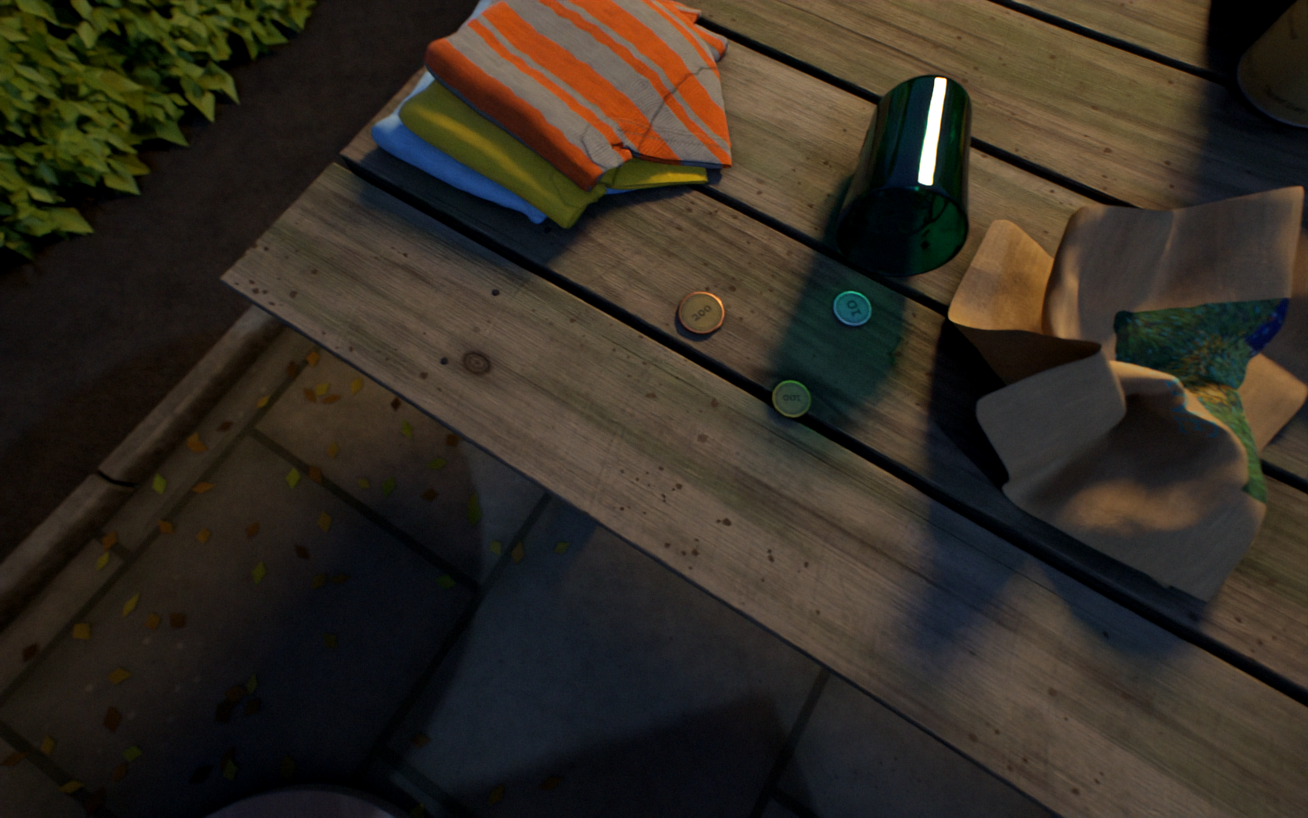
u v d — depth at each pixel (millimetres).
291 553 1019
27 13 1033
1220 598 281
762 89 385
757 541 293
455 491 1050
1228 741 263
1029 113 375
